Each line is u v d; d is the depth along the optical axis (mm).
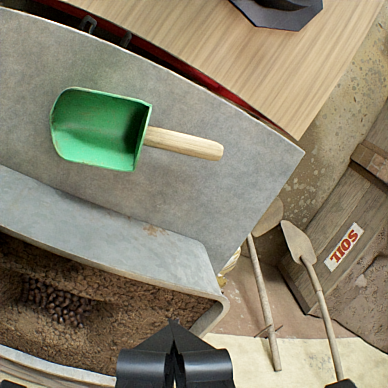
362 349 1299
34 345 414
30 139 357
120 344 438
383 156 1247
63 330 440
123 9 367
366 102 1297
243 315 1145
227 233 502
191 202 457
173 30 401
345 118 1325
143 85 356
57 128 345
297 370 948
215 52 430
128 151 376
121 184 420
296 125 521
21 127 346
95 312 435
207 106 386
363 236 1230
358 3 400
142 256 374
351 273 1278
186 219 471
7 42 280
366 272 1372
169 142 358
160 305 398
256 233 1531
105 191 420
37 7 819
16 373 440
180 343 127
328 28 428
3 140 347
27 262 322
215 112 392
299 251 1448
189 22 398
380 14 1030
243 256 1644
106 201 429
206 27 406
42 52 303
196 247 469
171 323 158
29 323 411
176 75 358
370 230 1201
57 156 379
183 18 393
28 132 352
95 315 435
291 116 510
